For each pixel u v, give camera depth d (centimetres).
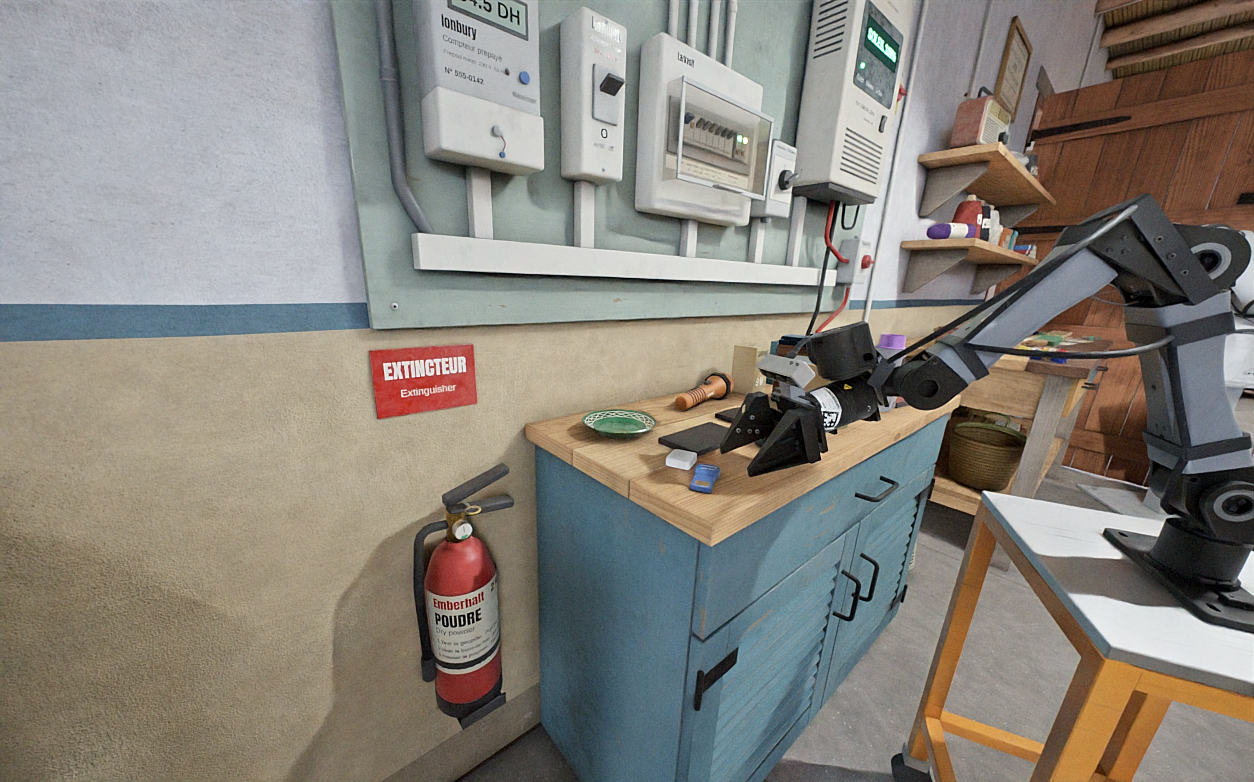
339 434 60.9
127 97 42.3
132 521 49.5
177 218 46.3
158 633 53.4
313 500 60.8
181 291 47.7
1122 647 42.2
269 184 50.3
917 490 110.9
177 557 52.8
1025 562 59.0
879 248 157.4
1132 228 44.2
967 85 178.5
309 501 60.5
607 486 66.0
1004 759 97.5
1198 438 47.3
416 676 78.0
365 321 59.7
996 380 158.0
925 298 207.0
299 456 58.5
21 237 40.3
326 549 63.3
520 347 75.8
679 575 56.8
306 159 51.8
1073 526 64.0
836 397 58.0
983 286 250.6
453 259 60.5
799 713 91.7
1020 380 153.0
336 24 49.2
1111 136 230.9
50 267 41.7
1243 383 182.8
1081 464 257.0
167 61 43.3
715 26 82.3
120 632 51.1
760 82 96.1
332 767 71.9
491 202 64.9
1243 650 42.4
